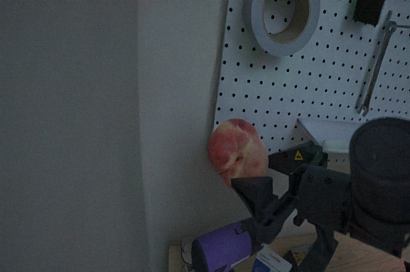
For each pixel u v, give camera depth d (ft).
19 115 0.266
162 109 1.372
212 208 1.809
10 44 0.245
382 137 0.518
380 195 0.471
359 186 0.528
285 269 1.463
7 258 0.250
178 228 1.861
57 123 0.367
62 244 0.383
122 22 0.793
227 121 1.044
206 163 1.599
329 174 0.747
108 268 0.679
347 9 1.185
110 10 0.636
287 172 1.068
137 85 1.214
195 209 1.786
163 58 1.238
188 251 1.629
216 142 1.002
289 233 2.141
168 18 1.148
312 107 1.446
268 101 1.379
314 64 1.312
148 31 1.161
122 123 0.892
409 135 0.483
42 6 0.301
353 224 0.612
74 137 0.441
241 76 1.282
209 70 1.309
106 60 0.638
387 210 0.485
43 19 0.306
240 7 1.114
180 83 1.317
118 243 0.824
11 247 0.255
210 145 1.032
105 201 0.668
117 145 0.819
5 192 0.245
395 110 1.578
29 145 0.288
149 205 1.695
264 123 1.444
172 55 1.238
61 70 0.372
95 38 0.533
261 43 1.052
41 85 0.312
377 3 1.095
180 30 1.185
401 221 0.489
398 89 1.493
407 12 1.240
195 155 1.556
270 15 1.151
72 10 0.395
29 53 0.279
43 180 0.324
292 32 1.113
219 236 1.194
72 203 0.431
